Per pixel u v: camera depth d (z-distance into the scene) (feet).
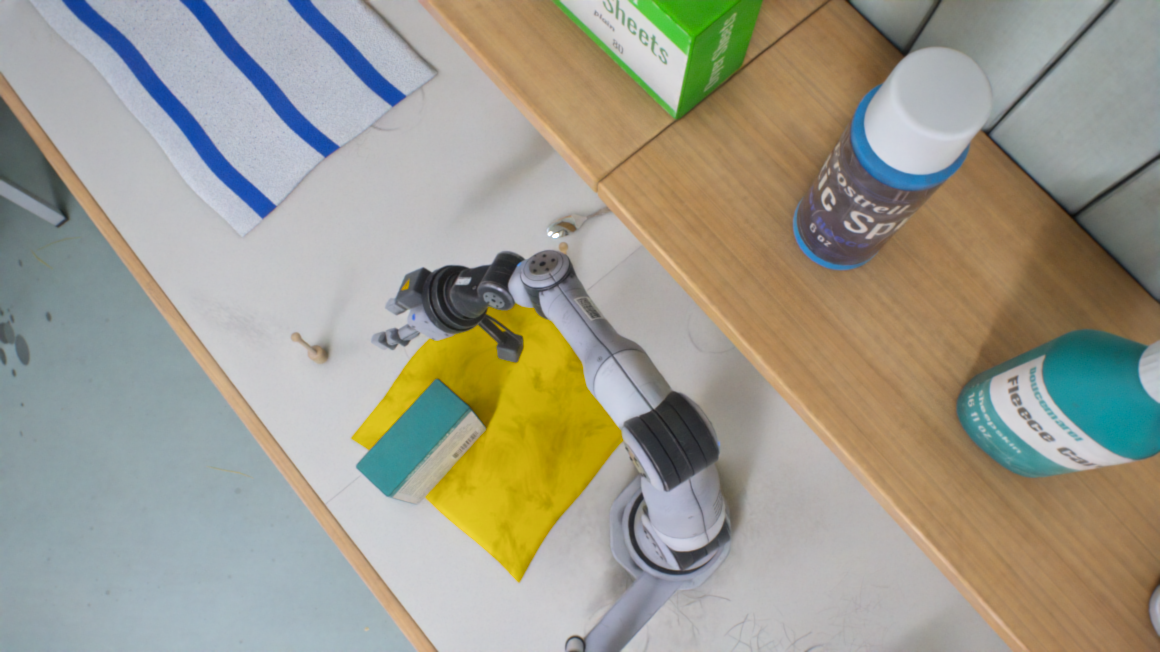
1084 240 2.063
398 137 4.007
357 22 4.132
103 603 6.355
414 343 3.777
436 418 3.134
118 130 4.023
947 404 1.971
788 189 2.095
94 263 6.981
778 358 1.997
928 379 1.984
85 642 6.290
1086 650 1.843
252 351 3.771
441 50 4.113
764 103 2.149
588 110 2.146
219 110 4.031
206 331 3.793
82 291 6.925
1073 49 1.763
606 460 3.651
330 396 3.723
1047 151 2.013
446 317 2.817
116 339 6.830
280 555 6.436
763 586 3.533
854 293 2.033
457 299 2.772
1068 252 2.056
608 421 3.689
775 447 3.666
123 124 4.030
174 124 4.010
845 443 1.951
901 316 2.020
